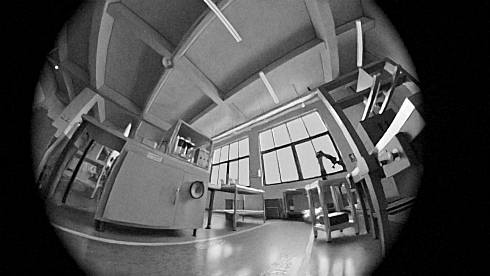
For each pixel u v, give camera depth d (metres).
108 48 2.633
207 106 5.168
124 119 6.280
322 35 2.031
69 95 3.609
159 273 0.329
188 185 1.229
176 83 4.161
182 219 1.015
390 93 0.434
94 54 2.246
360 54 1.569
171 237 0.883
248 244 0.919
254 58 3.246
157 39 2.476
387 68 0.495
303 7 1.817
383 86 0.486
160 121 6.027
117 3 1.478
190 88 4.359
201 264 0.504
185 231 1.182
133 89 4.337
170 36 2.703
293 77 3.618
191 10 2.150
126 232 0.664
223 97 4.400
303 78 3.581
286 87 4.005
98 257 0.234
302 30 2.320
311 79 3.551
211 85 3.975
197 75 3.477
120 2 1.554
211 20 2.288
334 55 2.238
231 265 0.522
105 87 3.912
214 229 1.488
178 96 4.721
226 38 2.798
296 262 0.485
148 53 3.081
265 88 4.155
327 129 3.267
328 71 2.821
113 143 0.960
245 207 3.908
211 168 6.572
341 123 0.688
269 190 3.659
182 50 2.719
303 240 0.871
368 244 0.354
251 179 4.363
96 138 0.907
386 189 1.262
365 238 0.452
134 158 0.866
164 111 5.569
